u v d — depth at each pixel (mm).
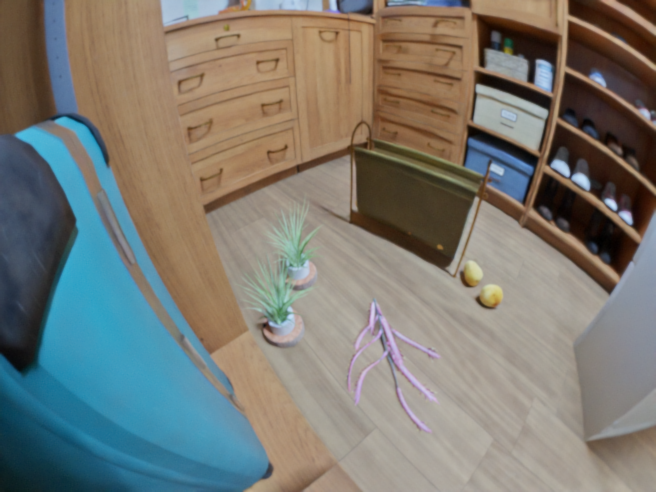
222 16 709
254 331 707
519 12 508
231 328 554
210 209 1223
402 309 736
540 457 319
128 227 183
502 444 389
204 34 722
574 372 443
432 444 440
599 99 499
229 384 404
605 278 617
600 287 643
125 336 99
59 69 109
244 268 907
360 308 752
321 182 1384
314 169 1527
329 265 896
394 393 546
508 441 389
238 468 219
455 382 543
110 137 227
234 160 1137
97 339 75
